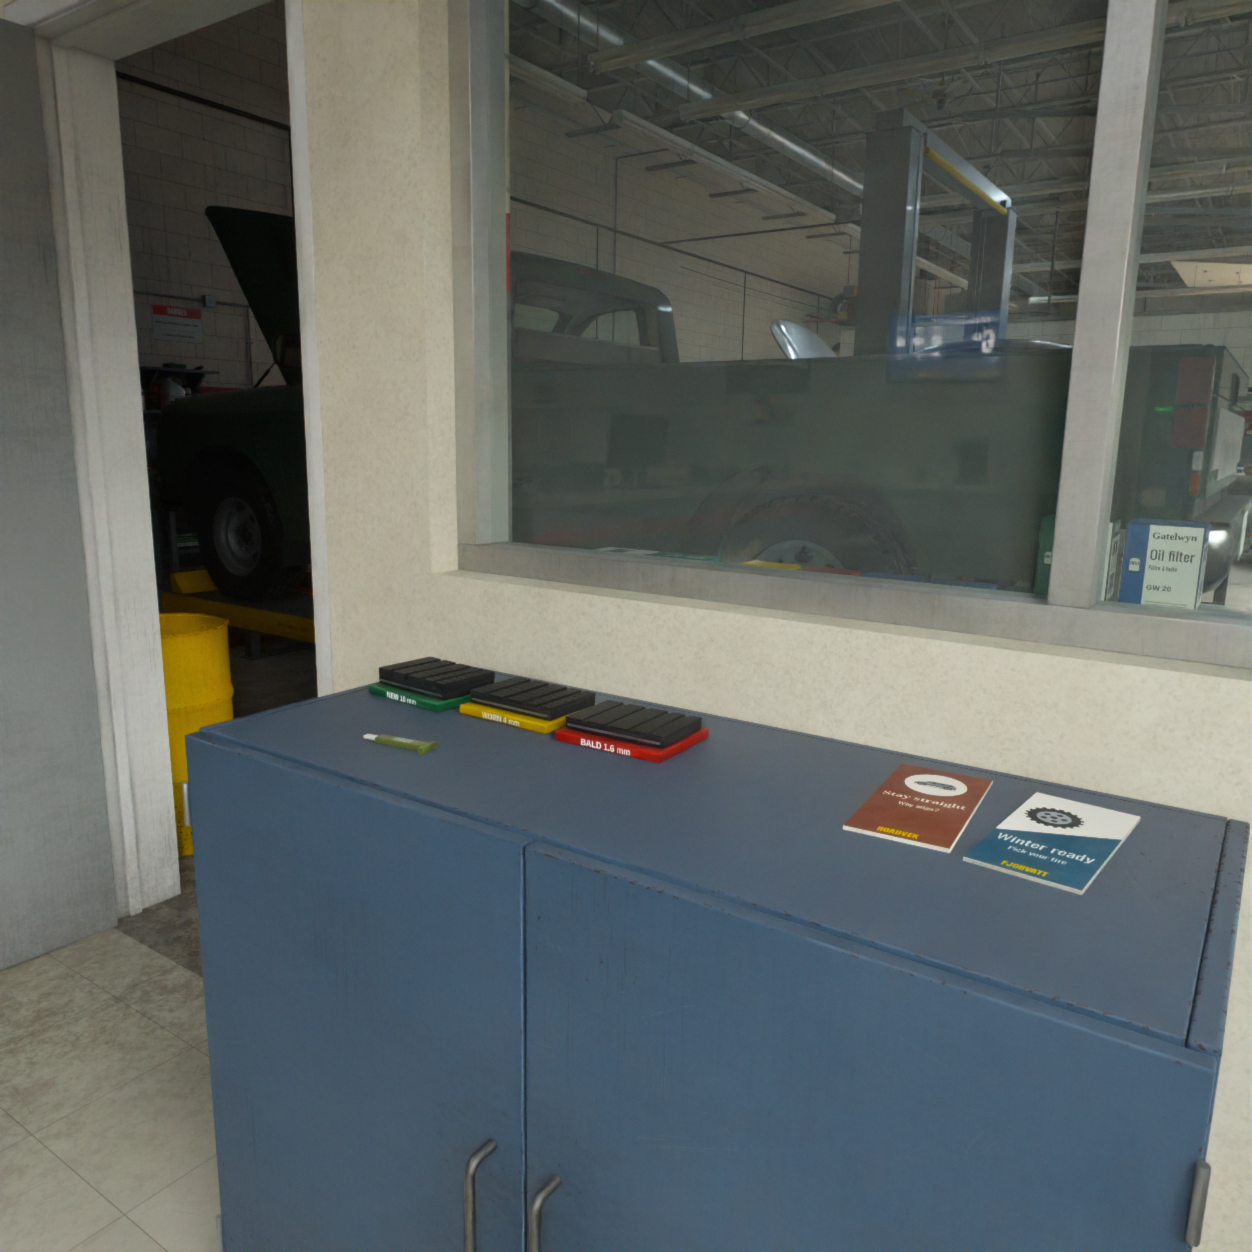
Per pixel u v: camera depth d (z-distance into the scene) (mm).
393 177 1484
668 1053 821
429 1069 1009
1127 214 994
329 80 1530
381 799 988
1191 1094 589
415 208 1468
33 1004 2072
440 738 1173
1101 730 1027
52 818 2233
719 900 784
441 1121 1011
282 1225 1228
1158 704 993
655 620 1332
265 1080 1198
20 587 2116
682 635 1310
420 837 961
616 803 975
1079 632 1081
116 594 2333
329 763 1078
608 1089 867
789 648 1222
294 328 5212
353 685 1723
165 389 8081
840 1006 719
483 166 1492
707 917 776
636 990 831
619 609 1364
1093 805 992
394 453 1574
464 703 1315
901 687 1146
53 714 2205
